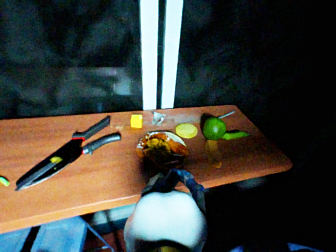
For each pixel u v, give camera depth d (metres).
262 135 0.571
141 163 0.427
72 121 0.535
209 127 0.485
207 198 1.333
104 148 0.455
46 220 0.323
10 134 0.465
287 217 1.420
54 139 0.465
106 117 0.529
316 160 1.817
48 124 0.513
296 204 1.525
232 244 1.218
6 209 0.314
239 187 1.383
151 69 0.570
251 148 0.512
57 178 0.371
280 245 0.495
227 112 0.672
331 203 1.478
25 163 0.395
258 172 0.447
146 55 0.537
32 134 0.472
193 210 0.161
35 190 0.346
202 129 0.566
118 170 0.403
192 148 0.488
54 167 0.381
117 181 0.379
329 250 1.259
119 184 0.374
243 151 0.498
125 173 0.398
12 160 0.399
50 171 0.374
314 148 1.345
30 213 0.311
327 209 1.519
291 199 1.560
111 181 0.378
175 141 0.461
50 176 0.366
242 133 0.533
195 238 0.144
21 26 4.380
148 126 0.551
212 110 0.673
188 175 0.275
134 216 0.159
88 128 0.515
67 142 0.460
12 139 0.451
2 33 3.699
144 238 0.138
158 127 0.552
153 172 0.408
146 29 0.492
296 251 0.323
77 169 0.394
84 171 0.392
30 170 0.373
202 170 0.427
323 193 1.650
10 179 0.361
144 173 0.403
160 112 0.626
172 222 0.145
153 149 0.418
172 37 0.543
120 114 0.591
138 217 0.154
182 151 0.440
